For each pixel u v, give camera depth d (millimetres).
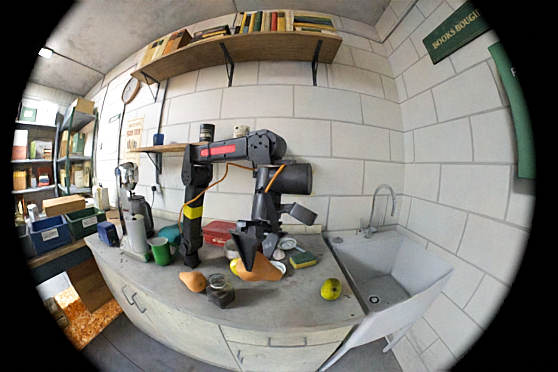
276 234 320
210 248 605
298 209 249
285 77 802
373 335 263
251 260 224
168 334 311
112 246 370
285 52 688
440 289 230
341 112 797
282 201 845
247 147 308
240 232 218
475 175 225
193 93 838
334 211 832
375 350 359
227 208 864
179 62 666
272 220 258
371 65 758
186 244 421
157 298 255
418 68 475
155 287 282
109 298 369
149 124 867
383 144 793
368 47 745
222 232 631
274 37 563
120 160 905
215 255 554
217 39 543
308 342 265
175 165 869
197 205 415
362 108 787
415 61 474
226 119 837
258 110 824
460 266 205
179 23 734
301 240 737
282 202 845
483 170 176
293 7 727
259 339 271
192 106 842
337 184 823
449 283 226
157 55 585
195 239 435
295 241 670
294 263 503
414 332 243
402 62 597
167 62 627
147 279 300
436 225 453
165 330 308
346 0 532
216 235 631
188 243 419
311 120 811
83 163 979
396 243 698
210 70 821
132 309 321
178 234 592
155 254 389
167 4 450
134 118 870
